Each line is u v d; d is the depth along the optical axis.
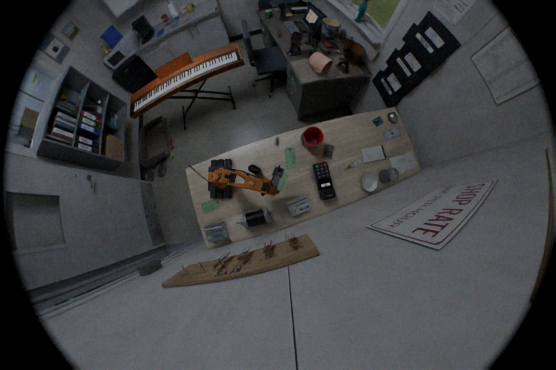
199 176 0.846
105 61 0.846
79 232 0.560
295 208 0.801
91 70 0.704
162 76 1.094
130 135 1.568
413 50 0.562
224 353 0.109
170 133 1.838
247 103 1.864
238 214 0.825
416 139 0.951
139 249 1.206
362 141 0.862
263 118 1.840
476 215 0.144
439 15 0.258
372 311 0.123
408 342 0.062
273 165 0.849
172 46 1.271
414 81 0.695
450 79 0.461
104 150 0.986
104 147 0.989
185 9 1.042
